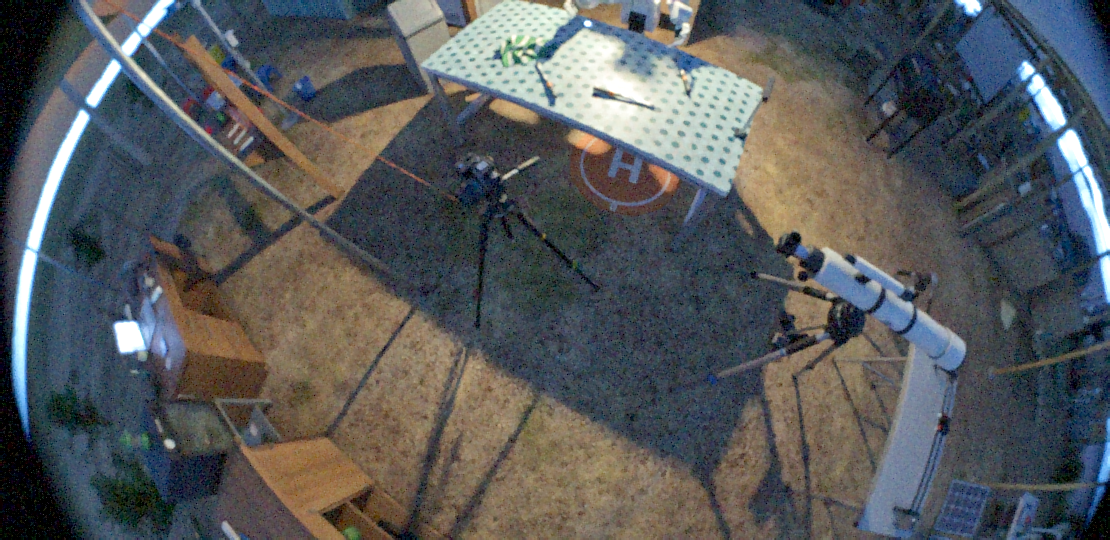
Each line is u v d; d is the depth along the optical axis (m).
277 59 2.882
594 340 1.809
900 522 0.731
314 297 1.843
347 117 2.383
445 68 1.498
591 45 1.561
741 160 2.251
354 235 1.999
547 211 2.070
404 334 1.791
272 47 3.037
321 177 1.858
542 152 2.225
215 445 0.969
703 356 1.781
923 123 1.798
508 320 1.838
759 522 1.417
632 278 1.932
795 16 3.225
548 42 1.555
